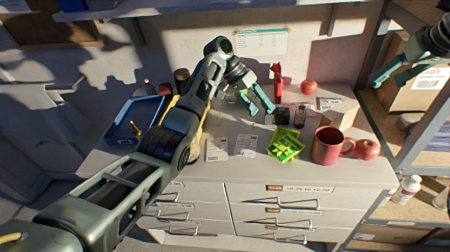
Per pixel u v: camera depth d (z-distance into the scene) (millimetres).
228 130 817
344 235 912
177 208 889
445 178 1006
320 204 750
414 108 792
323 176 640
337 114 692
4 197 1790
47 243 196
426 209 924
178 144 407
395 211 930
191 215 924
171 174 407
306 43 868
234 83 610
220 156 727
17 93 1052
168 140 407
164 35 903
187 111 470
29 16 887
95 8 634
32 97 1059
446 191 867
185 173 693
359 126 771
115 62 1018
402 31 776
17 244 194
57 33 927
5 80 1129
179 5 594
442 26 378
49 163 1729
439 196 902
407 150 620
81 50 991
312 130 777
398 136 747
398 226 1023
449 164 652
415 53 409
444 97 493
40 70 1094
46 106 1089
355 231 1016
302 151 714
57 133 1253
